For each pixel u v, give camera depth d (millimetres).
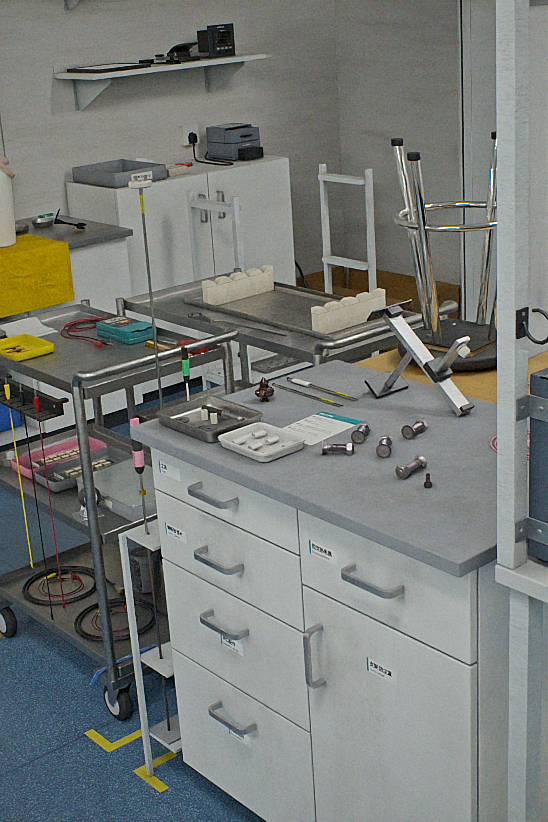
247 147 5376
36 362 2938
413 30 5508
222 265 5253
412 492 2011
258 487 2106
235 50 5534
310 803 2315
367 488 2038
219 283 3385
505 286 1608
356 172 6037
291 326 3116
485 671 1888
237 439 2252
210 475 2277
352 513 1950
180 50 5159
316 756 2255
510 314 1614
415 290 5875
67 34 4977
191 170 5180
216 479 2265
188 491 2283
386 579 1961
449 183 5589
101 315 3280
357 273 6161
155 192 4948
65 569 3443
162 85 5326
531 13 1518
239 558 2277
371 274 5183
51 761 2852
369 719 2097
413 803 2064
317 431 2300
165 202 4990
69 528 4067
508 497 1705
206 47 5232
